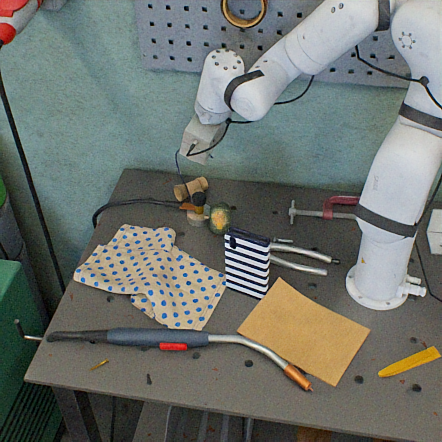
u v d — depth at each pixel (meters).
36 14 1.350
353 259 1.334
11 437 1.566
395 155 0.930
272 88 1.139
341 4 0.924
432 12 0.844
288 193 1.496
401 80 1.279
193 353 1.171
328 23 0.950
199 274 1.306
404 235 1.004
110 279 1.293
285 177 1.527
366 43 1.239
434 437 1.036
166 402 1.100
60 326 1.221
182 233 1.413
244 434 1.710
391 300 1.237
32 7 1.184
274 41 1.273
